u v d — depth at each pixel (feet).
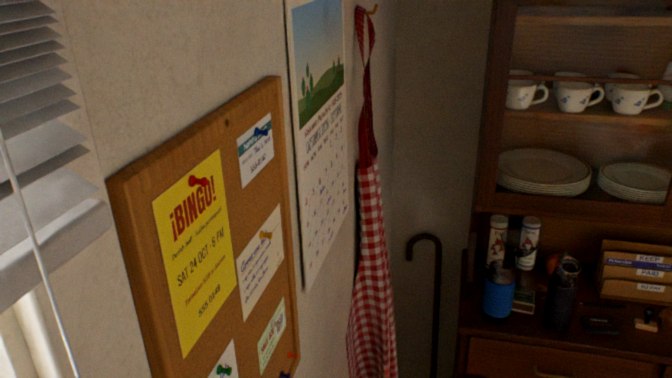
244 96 1.631
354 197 3.702
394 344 4.423
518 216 5.495
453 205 5.726
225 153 1.520
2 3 0.594
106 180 1.075
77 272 0.935
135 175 1.085
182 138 1.285
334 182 2.927
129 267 1.147
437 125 5.381
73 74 0.885
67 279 0.912
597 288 5.109
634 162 4.781
